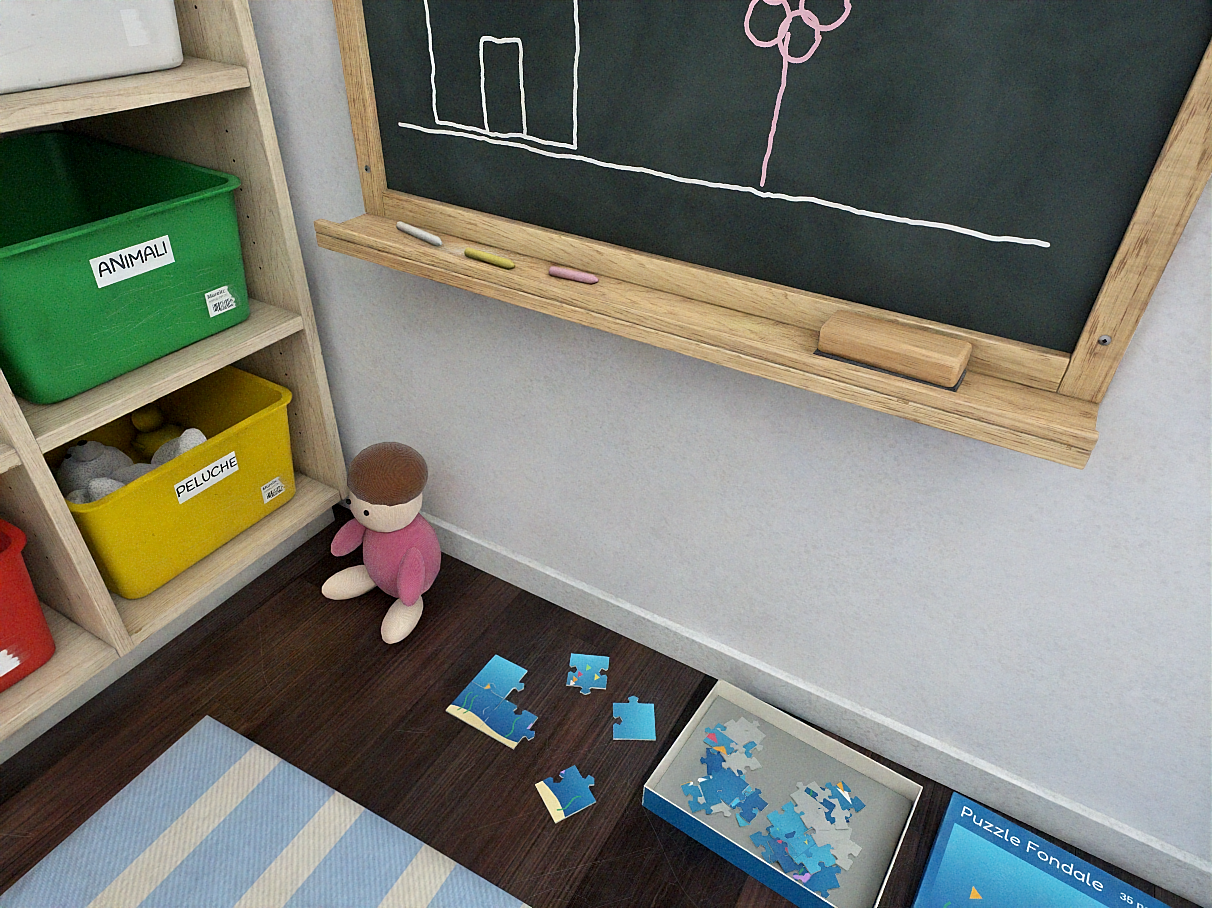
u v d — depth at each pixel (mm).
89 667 904
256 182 919
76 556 844
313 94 872
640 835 841
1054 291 589
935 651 823
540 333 879
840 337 624
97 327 822
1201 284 553
